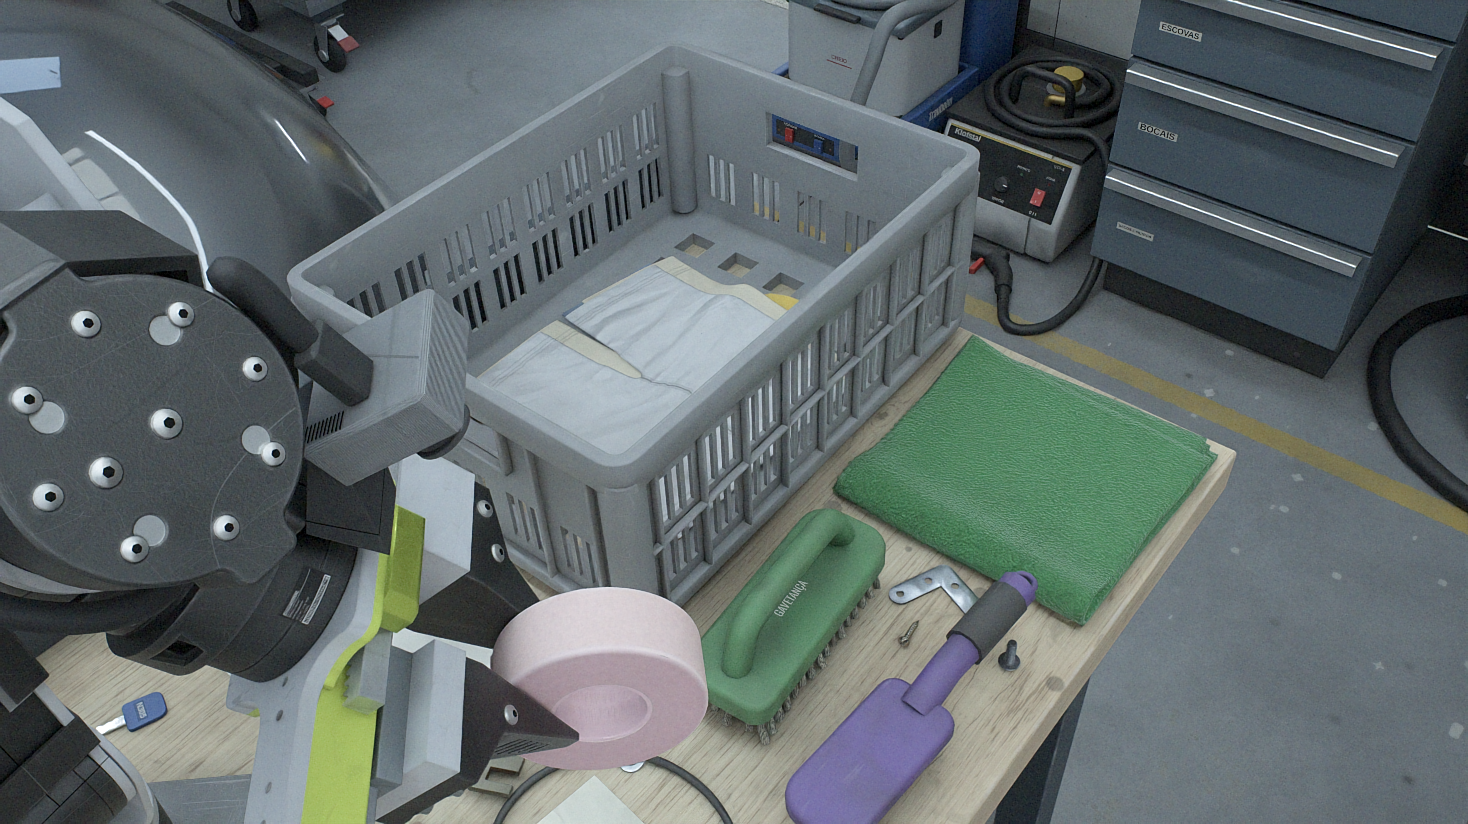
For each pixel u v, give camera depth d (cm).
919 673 79.8
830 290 80.8
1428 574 197.2
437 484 39.4
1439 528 203.8
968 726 77.0
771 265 108.6
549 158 98.3
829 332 85.3
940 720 73.2
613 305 104.3
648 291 105.5
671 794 74.2
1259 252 216.4
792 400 85.0
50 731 57.5
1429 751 175.2
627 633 39.0
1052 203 246.4
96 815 59.3
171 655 32.3
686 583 82.4
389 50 328.5
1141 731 178.6
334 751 32.9
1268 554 200.9
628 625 39.2
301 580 33.0
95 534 24.1
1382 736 177.1
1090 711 181.2
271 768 32.3
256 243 102.6
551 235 102.3
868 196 100.5
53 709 57.2
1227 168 211.4
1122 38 282.1
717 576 85.9
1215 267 223.5
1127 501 87.9
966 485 89.6
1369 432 219.7
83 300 24.5
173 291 25.7
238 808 72.6
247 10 331.1
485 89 312.8
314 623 33.5
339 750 33.0
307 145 112.7
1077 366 233.9
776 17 336.0
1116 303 246.7
